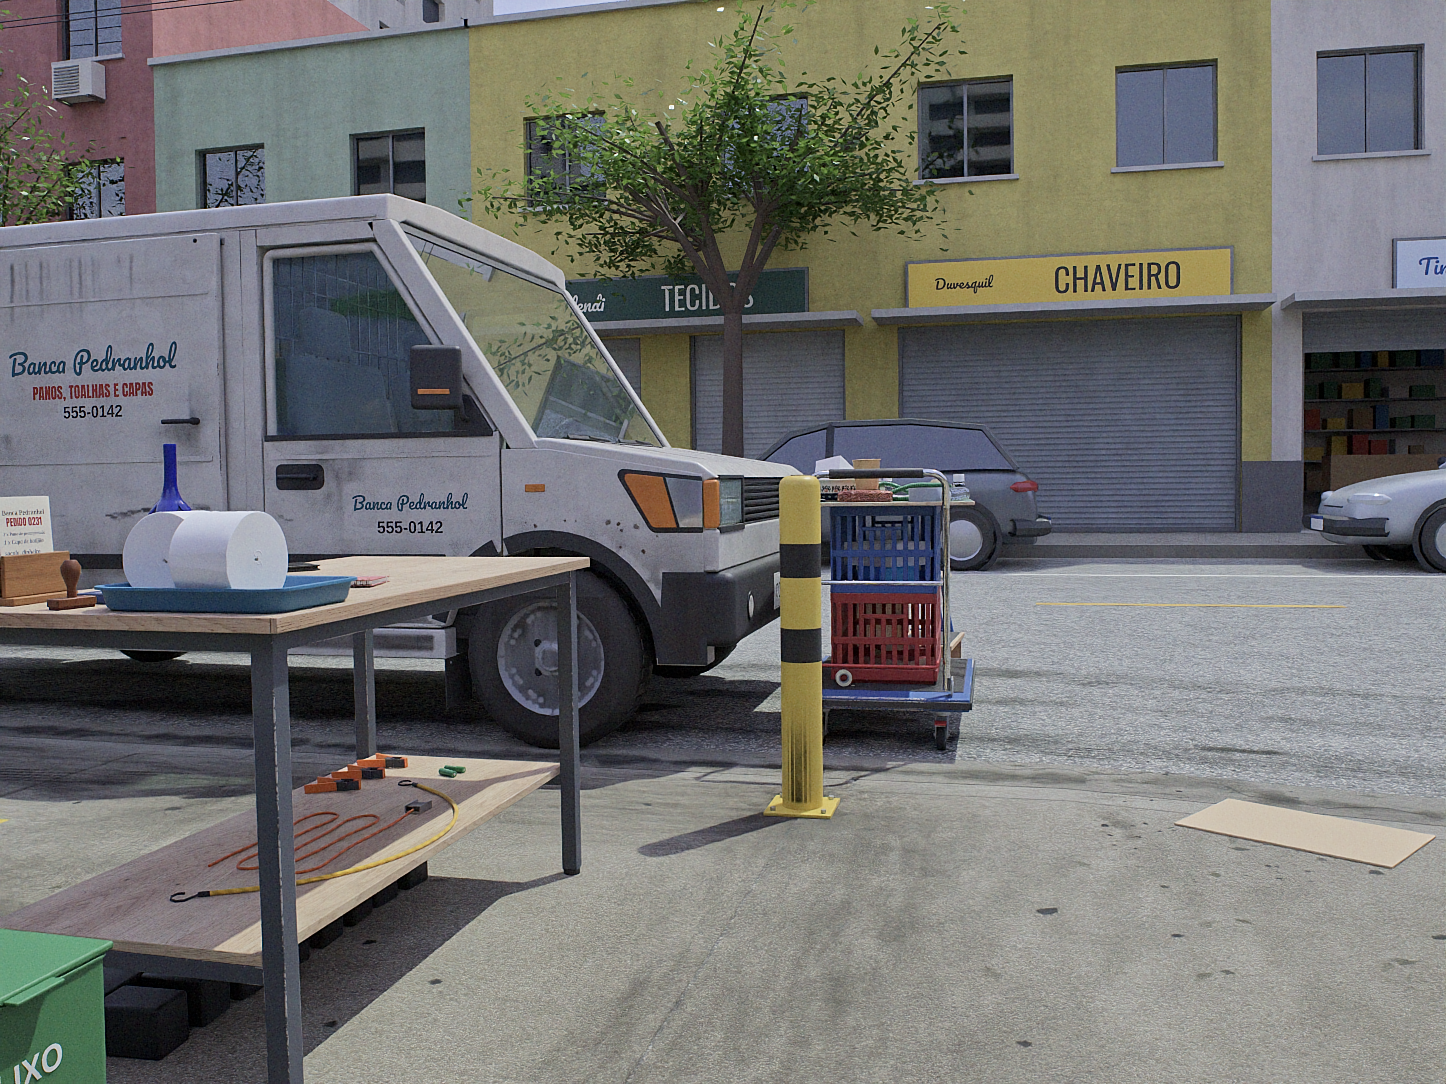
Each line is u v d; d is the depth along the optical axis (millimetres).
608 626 3905
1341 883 2577
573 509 3900
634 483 3841
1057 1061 1816
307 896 1867
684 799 3360
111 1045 1849
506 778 2607
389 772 2671
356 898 1872
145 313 4197
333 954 2269
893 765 3724
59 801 3385
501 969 2195
